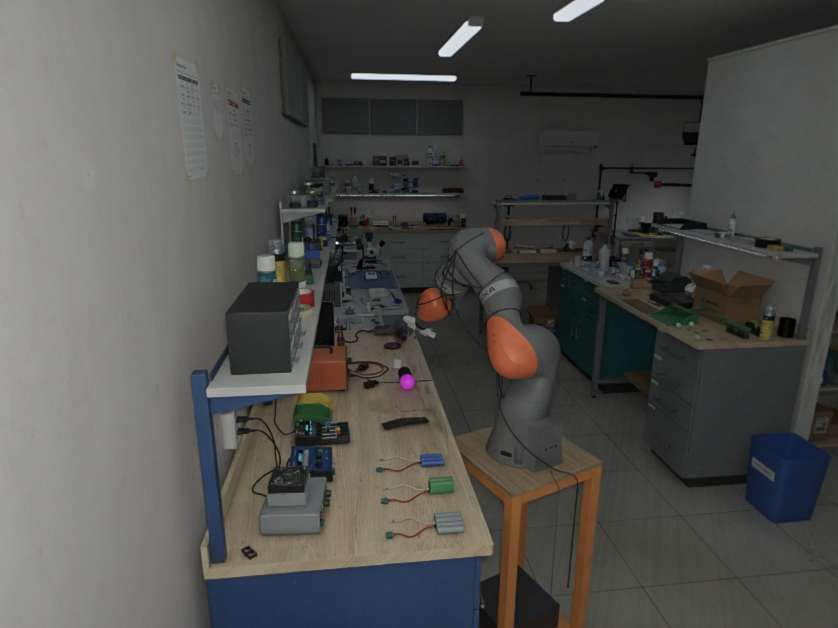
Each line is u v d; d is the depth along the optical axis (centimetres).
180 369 125.8
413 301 718.7
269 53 290.6
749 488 306.3
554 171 798.5
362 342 287.0
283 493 143.2
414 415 207.9
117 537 90.3
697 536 280.7
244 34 219.2
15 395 64.3
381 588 139.9
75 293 78.9
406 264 746.8
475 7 346.7
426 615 144.1
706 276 353.8
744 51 347.4
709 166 385.5
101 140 88.7
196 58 147.1
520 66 582.1
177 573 119.6
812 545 274.8
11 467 63.1
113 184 92.8
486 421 399.0
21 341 65.7
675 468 323.4
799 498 287.1
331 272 434.4
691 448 312.8
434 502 156.3
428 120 752.8
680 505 305.3
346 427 194.1
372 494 159.8
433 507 154.1
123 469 93.4
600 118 786.4
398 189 760.5
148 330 106.8
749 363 302.5
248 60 226.6
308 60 553.9
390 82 724.5
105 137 90.2
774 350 302.3
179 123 130.5
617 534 281.7
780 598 241.8
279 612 138.0
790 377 308.4
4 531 61.6
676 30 406.9
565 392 448.5
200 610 135.9
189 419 131.5
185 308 130.9
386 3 338.9
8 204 64.0
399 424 197.4
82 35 83.3
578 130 768.6
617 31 411.7
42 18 72.4
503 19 377.3
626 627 226.5
